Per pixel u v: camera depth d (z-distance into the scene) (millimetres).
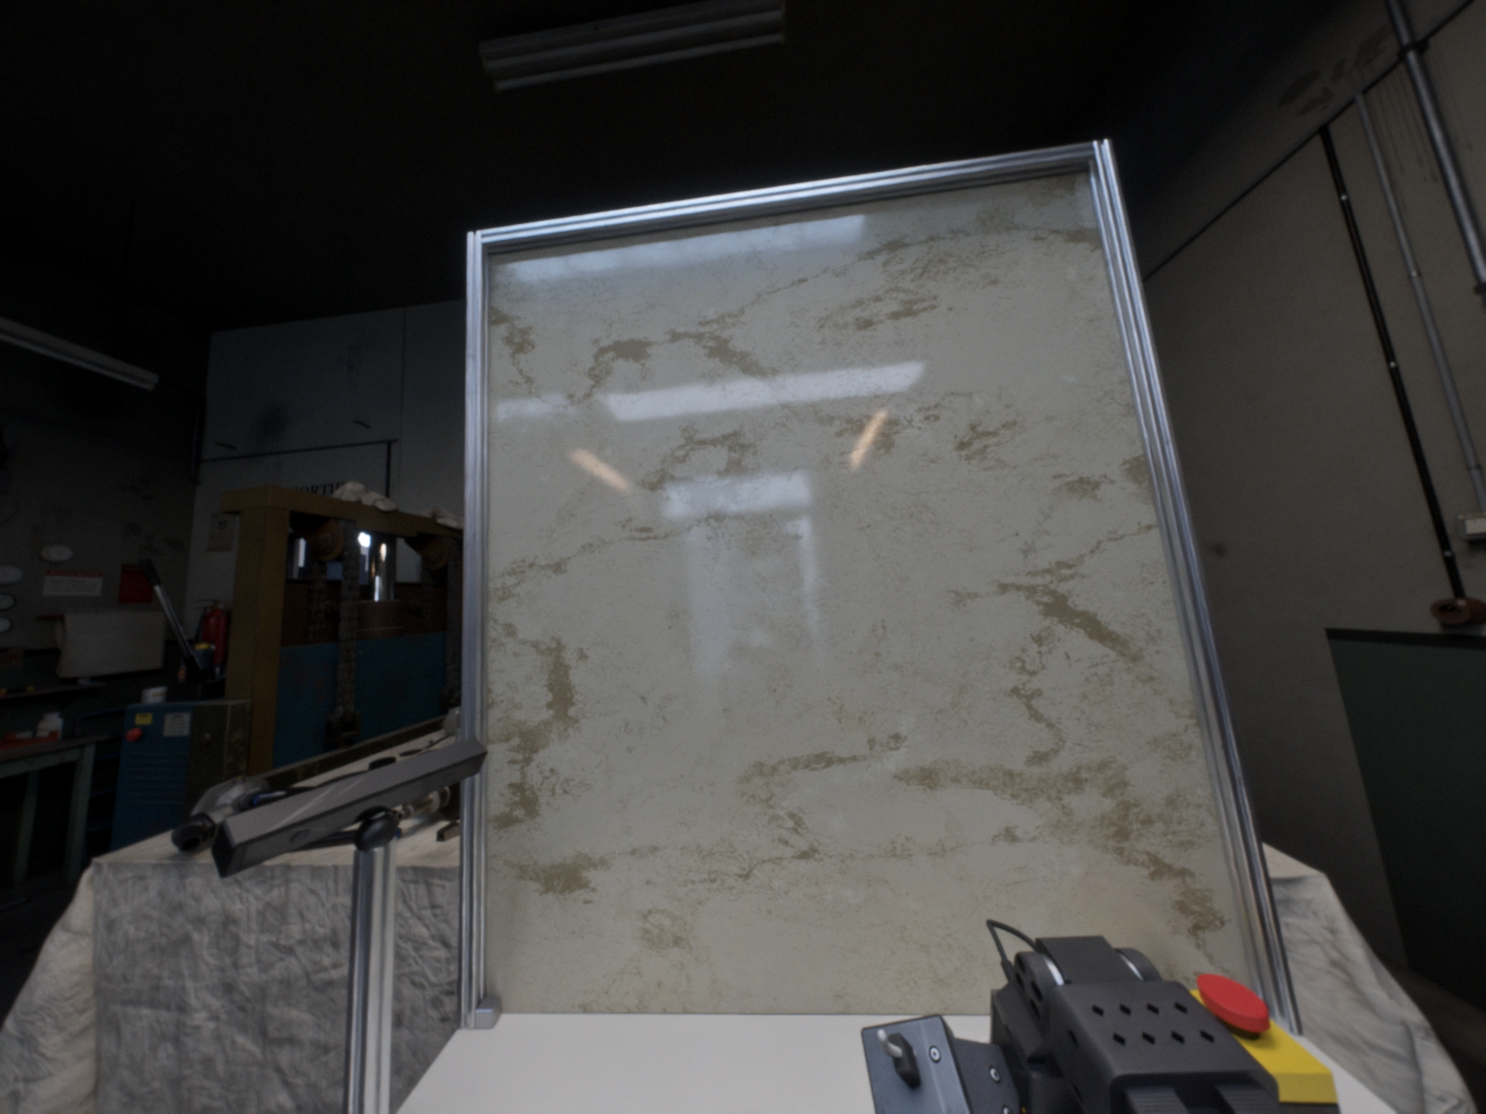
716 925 459
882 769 464
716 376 538
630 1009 456
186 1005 833
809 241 550
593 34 1620
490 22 1685
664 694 495
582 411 548
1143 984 162
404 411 3047
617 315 561
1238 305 1550
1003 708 461
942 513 493
